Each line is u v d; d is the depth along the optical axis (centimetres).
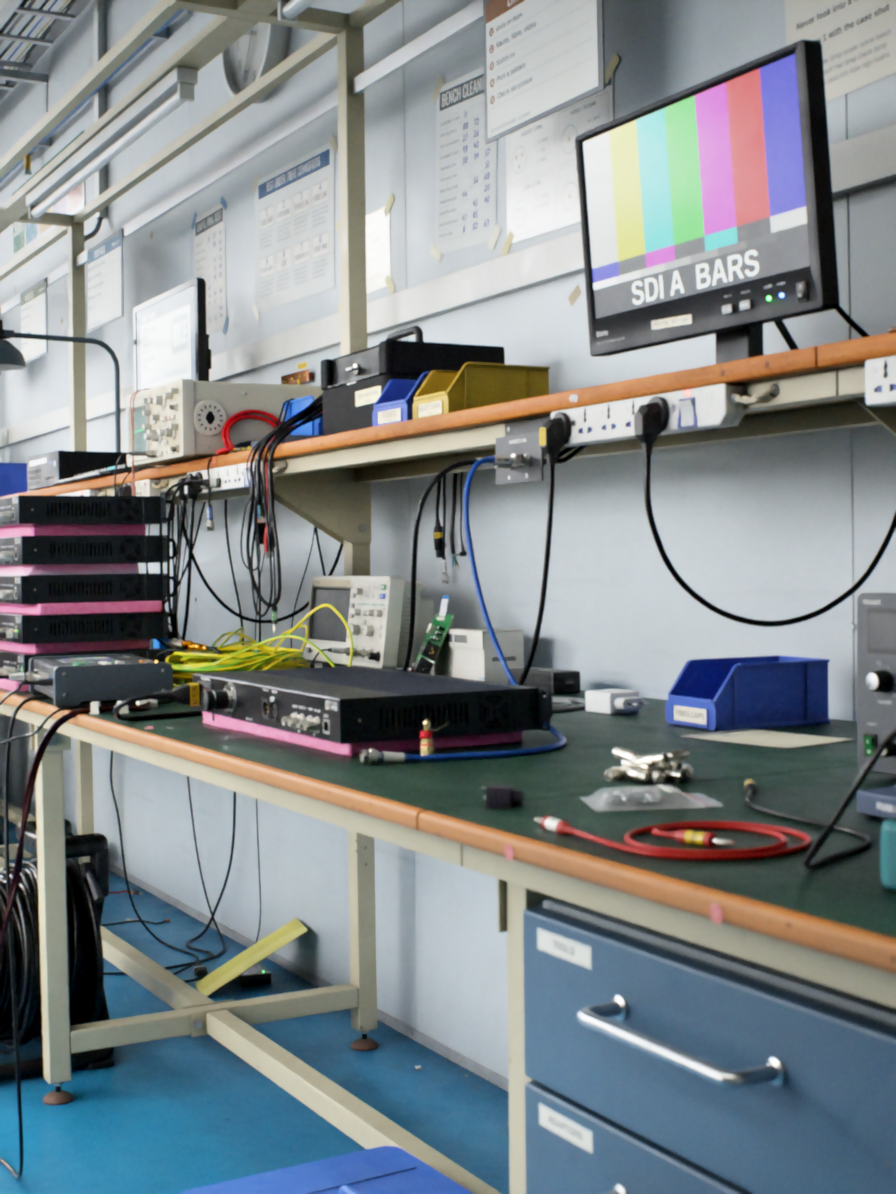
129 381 430.0
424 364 228.9
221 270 366.9
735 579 206.4
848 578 187.9
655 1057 102.7
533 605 250.2
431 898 282.5
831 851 100.4
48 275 462.2
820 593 192.2
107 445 449.0
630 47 223.9
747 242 164.9
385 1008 299.9
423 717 156.3
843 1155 87.2
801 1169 90.3
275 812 345.4
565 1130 112.4
